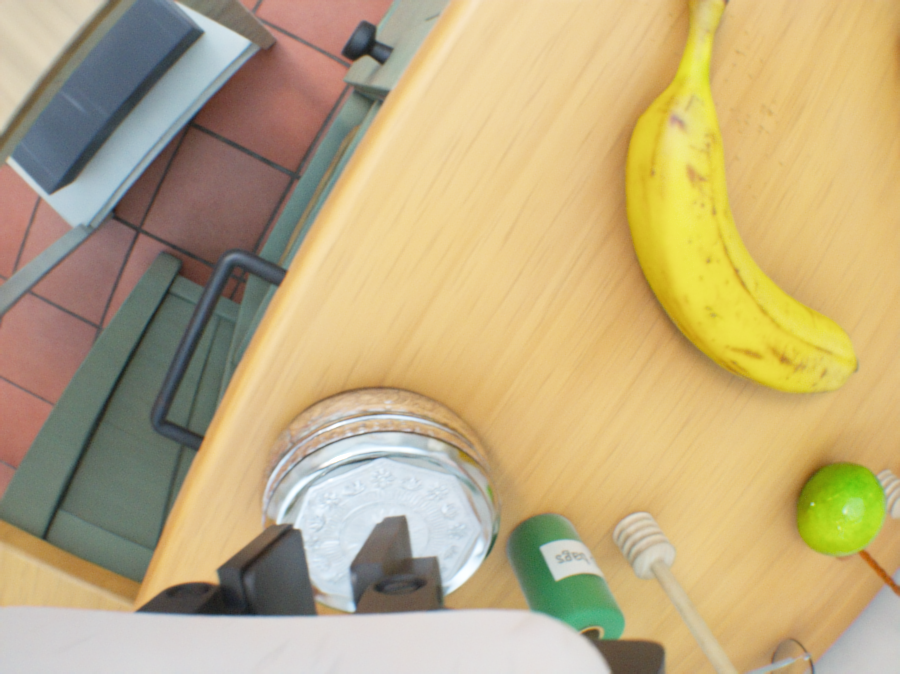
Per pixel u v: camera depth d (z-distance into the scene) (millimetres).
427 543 215
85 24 199
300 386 222
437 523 212
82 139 713
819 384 228
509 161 205
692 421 263
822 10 201
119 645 64
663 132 183
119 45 677
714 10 180
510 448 249
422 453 198
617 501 272
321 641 68
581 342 237
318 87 984
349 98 911
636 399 252
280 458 209
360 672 58
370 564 116
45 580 371
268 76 960
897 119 227
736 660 358
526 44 191
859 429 294
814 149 225
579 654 62
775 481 292
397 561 133
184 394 727
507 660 61
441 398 234
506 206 211
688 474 275
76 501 474
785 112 216
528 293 225
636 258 228
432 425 208
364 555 122
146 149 829
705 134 183
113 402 627
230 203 1029
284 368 218
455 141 199
